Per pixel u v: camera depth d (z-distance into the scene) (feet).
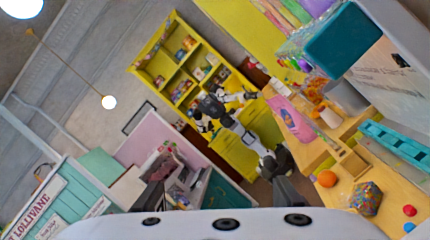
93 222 0.283
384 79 2.279
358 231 0.244
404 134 2.908
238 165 13.905
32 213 6.244
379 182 2.756
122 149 11.699
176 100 14.193
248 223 0.262
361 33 1.608
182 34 14.439
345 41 1.627
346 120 3.869
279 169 11.089
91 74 15.584
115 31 14.916
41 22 13.199
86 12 14.617
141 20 14.642
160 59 14.845
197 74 14.206
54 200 6.152
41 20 13.099
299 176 10.491
